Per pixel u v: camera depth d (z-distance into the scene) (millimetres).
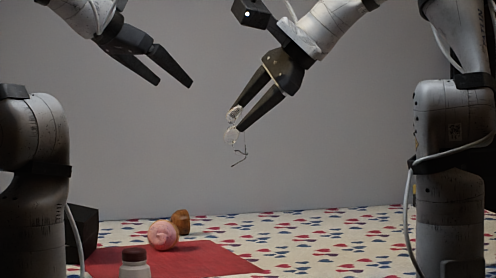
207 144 2837
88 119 2773
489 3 1691
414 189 2896
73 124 2766
